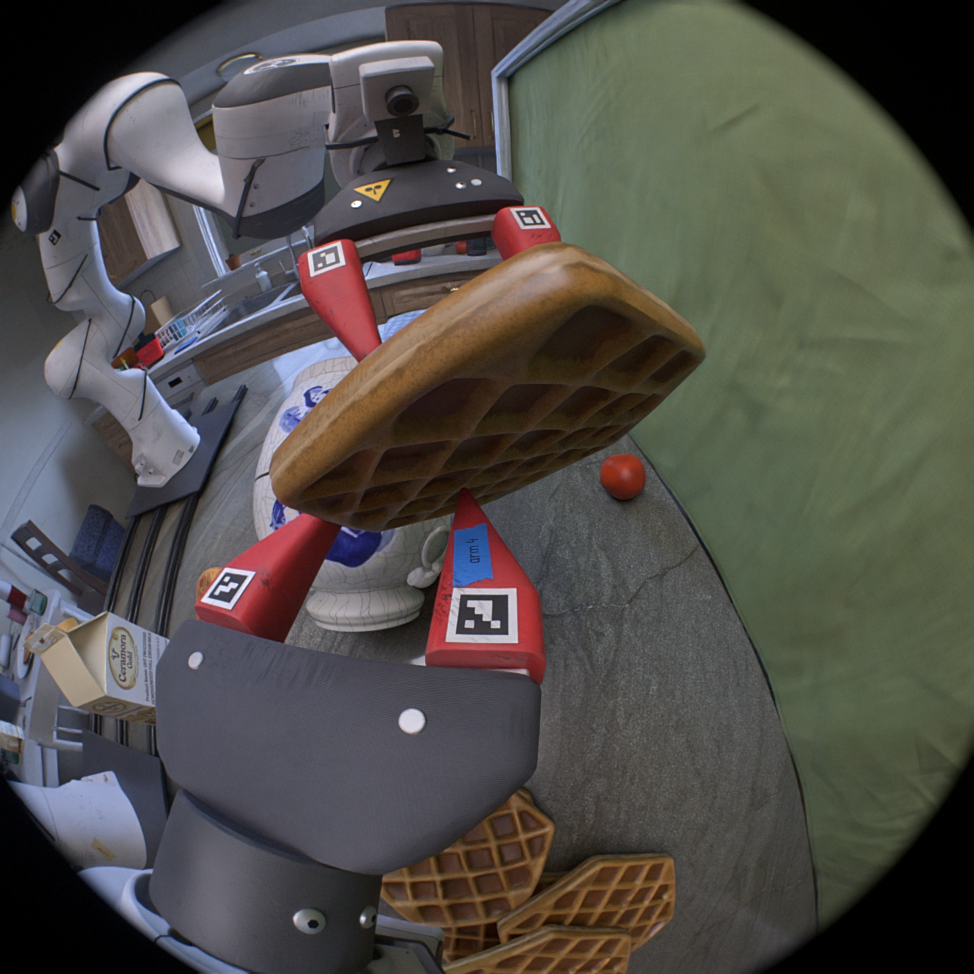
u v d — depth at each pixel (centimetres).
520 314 5.2
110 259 51.1
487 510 41.6
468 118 68.2
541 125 34.0
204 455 50.4
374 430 6.9
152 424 40.6
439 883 12.9
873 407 11.1
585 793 20.8
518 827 16.8
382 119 8.7
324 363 24.4
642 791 19.9
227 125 6.9
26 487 47.9
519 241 13.1
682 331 7.6
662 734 23.3
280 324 100.7
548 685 28.2
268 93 6.0
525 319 5.2
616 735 24.1
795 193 9.2
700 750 21.2
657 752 22.2
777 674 22.7
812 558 18.9
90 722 15.9
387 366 6.3
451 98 59.5
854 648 13.1
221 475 49.9
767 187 11.1
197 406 69.8
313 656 6.5
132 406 35.2
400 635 32.2
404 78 6.1
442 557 26.4
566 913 9.8
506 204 13.2
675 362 10.5
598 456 46.3
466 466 12.5
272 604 9.3
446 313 5.7
